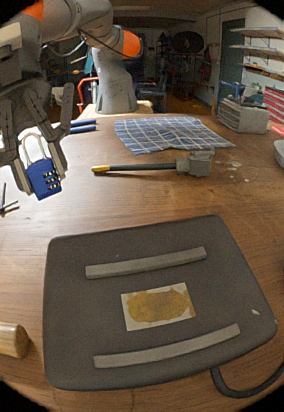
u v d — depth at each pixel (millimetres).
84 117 914
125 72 858
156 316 103
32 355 109
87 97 5166
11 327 108
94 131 447
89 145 387
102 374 75
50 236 210
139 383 73
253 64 1997
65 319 98
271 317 94
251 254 190
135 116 531
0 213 236
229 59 2788
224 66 3013
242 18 1915
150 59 6668
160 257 128
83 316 101
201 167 277
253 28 1501
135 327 97
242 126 448
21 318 134
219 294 111
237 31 1886
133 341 91
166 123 482
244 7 1688
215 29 2809
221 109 503
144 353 81
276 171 323
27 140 438
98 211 242
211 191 272
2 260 179
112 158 342
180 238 147
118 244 143
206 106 4212
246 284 115
